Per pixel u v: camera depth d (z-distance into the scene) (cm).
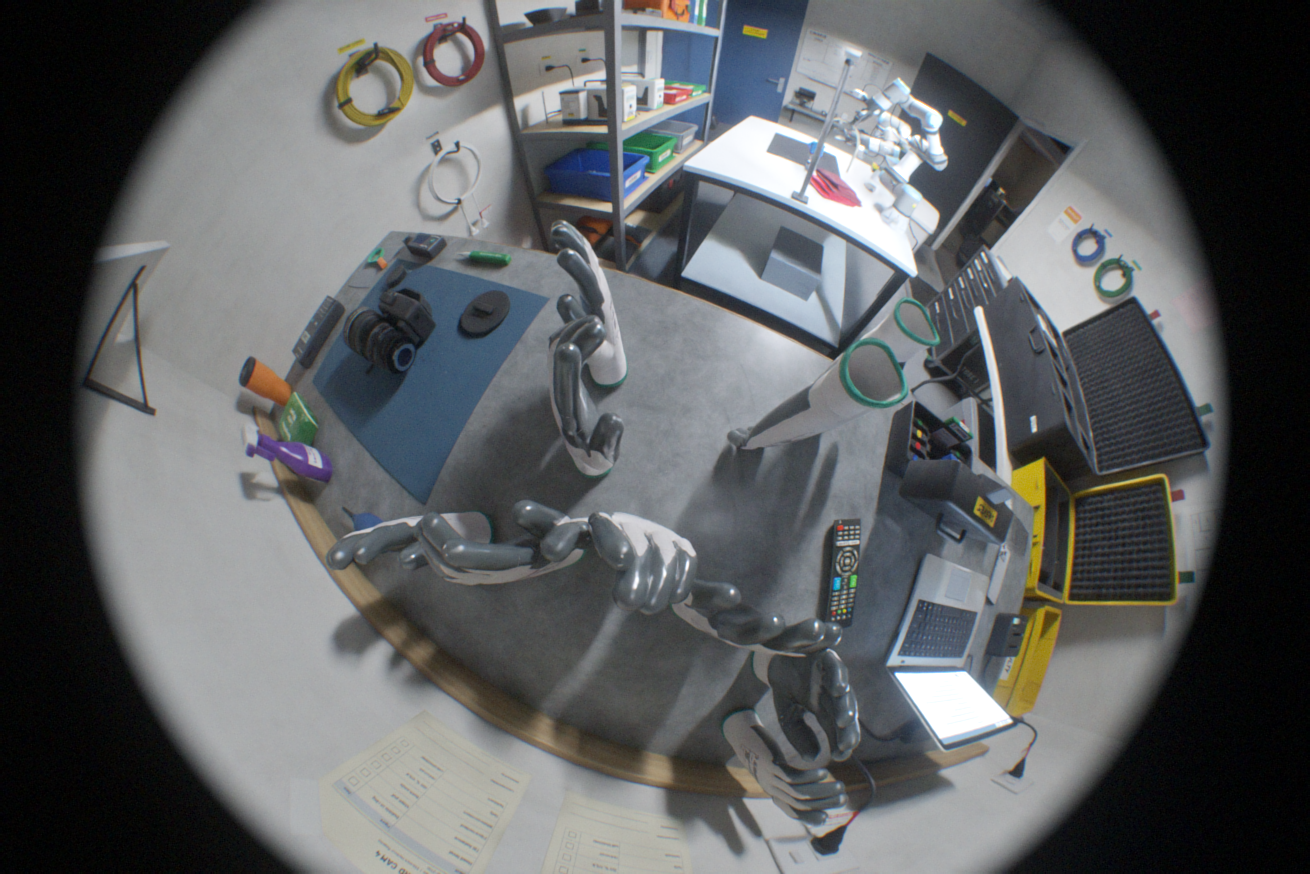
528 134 83.9
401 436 41.9
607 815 12.9
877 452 43.6
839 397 21.6
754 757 17.9
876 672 30.2
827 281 146.0
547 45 56.0
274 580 14.6
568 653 33.0
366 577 32.8
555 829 9.0
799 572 37.5
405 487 39.1
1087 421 34.2
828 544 38.8
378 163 44.3
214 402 19.3
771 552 38.5
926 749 19.1
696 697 30.9
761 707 29.8
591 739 26.4
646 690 31.3
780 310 135.8
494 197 101.3
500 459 41.8
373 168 44.0
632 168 108.5
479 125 67.5
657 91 82.0
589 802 14.4
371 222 56.0
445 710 20.1
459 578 18.9
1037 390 47.9
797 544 38.9
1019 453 56.1
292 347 46.4
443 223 85.5
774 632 14.7
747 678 31.9
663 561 18.3
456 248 57.6
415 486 39.3
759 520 40.1
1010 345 64.7
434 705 19.8
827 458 43.2
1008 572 33.1
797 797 10.2
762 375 47.4
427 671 24.0
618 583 16.2
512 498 40.0
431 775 9.2
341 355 47.4
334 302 47.5
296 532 26.4
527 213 126.9
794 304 137.8
